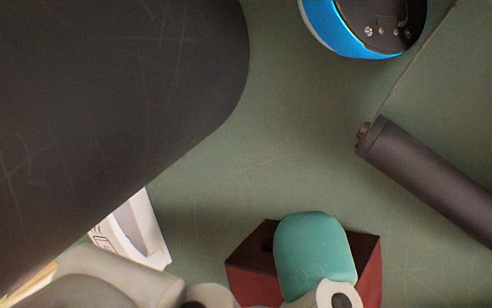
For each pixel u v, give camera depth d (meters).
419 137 0.223
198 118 0.225
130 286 0.055
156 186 0.338
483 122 0.202
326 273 0.093
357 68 0.227
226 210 0.310
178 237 0.347
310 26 0.185
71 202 0.154
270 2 0.238
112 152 0.167
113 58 0.161
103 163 0.164
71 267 0.057
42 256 0.155
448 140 0.215
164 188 0.334
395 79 0.219
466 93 0.202
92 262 0.058
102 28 0.158
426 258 0.245
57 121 0.139
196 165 0.309
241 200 0.300
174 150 0.219
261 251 0.260
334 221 0.103
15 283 0.148
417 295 0.257
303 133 0.258
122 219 0.344
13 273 0.140
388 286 0.265
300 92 0.249
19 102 0.126
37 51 0.133
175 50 0.193
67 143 0.144
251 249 0.263
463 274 0.236
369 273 0.241
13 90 0.124
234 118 0.279
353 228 0.264
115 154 0.169
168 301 0.057
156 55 0.182
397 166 0.206
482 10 0.183
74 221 0.163
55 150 0.140
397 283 0.261
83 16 0.152
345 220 0.265
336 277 0.093
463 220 0.200
